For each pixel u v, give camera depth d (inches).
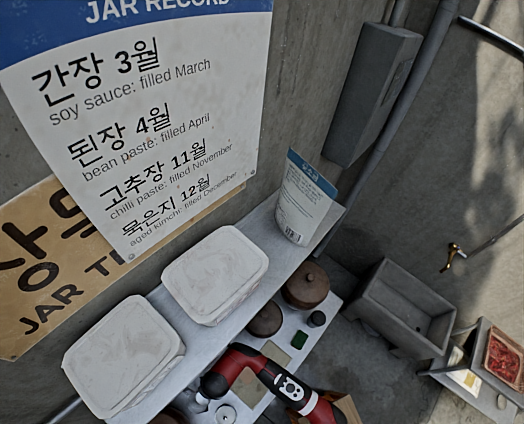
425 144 40.94
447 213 45.15
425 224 50.64
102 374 12.89
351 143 30.82
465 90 30.49
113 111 8.86
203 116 13.11
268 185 27.37
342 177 60.49
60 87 6.61
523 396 33.86
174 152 13.08
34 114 6.38
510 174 31.68
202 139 14.23
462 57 27.84
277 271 24.65
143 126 10.49
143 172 12.16
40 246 9.44
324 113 27.38
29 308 10.36
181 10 8.12
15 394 11.74
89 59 6.81
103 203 11.17
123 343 14.43
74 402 18.04
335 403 43.59
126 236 13.89
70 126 7.75
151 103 10.06
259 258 19.84
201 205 18.58
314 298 41.73
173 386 16.92
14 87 5.31
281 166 26.99
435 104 35.45
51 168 8.01
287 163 23.25
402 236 57.40
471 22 23.13
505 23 20.02
